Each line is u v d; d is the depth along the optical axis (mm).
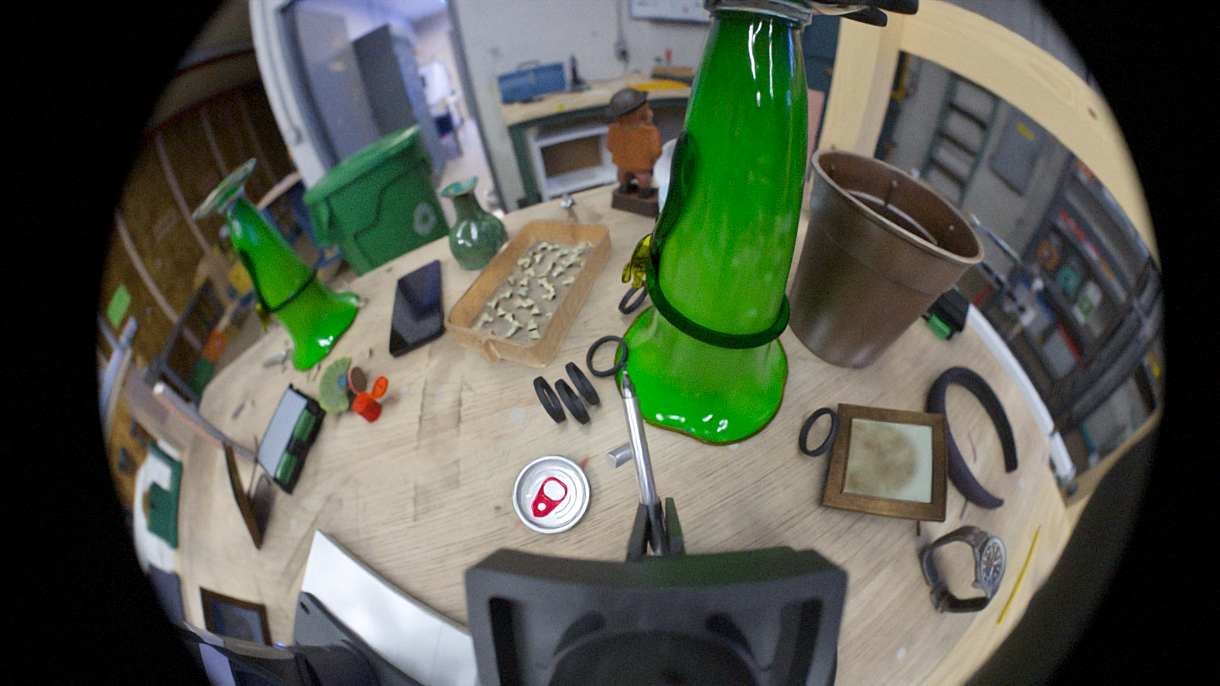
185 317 940
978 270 1610
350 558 160
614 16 1236
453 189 332
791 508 198
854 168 227
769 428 238
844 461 198
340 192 845
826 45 1338
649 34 1387
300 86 701
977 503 155
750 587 58
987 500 146
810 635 54
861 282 190
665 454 232
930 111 1417
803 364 272
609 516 206
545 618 70
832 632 50
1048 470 164
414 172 1100
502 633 63
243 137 1651
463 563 182
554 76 1252
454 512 206
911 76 1258
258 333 1619
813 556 67
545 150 1477
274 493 191
